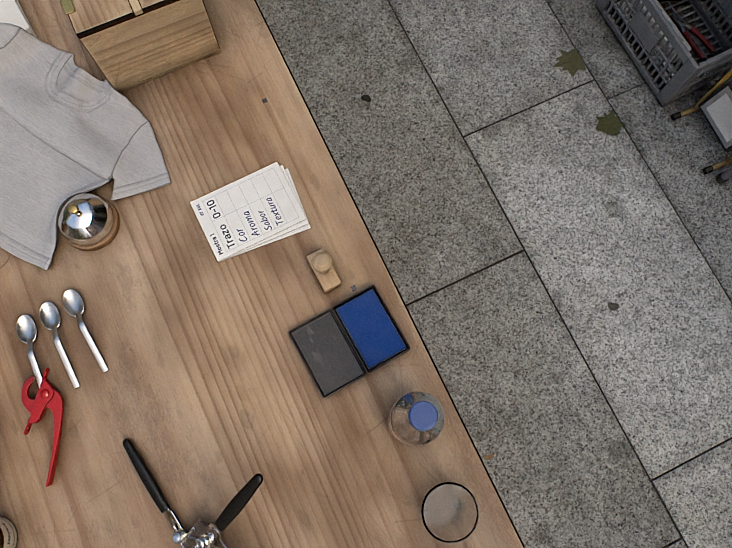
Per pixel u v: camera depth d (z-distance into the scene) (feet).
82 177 3.338
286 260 3.265
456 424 3.080
